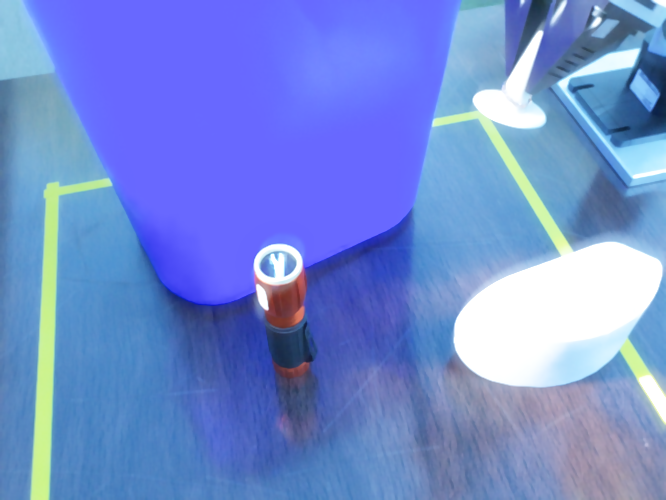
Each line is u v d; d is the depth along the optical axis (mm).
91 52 380
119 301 638
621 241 676
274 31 419
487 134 790
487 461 528
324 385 575
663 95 743
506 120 378
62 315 628
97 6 354
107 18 361
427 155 767
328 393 569
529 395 565
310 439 543
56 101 846
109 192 736
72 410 564
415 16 476
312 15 426
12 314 630
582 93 795
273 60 436
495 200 718
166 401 567
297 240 605
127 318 625
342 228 631
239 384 577
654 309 621
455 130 796
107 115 424
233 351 599
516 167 751
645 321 612
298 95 471
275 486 518
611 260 558
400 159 598
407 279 649
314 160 534
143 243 574
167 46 386
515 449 534
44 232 698
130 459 535
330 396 568
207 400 567
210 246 545
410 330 610
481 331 528
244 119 460
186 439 545
